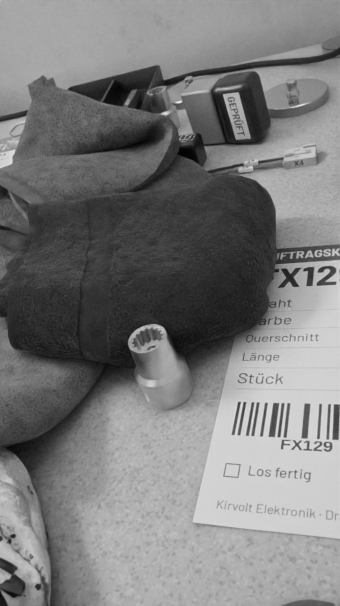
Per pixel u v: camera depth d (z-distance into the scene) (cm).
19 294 32.1
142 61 76.5
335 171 45.7
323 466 26.3
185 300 31.5
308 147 48.2
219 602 23.0
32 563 23.9
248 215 35.3
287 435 28.1
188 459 28.7
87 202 37.7
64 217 37.6
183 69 76.5
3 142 73.4
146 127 45.9
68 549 26.7
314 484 25.7
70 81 79.8
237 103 50.5
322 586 22.4
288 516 24.9
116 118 45.6
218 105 51.7
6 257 41.8
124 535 26.4
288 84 56.6
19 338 32.2
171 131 45.7
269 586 23.0
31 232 37.8
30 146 48.5
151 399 31.3
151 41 74.6
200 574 24.1
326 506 24.8
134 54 76.0
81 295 31.9
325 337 32.3
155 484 28.1
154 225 35.6
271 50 73.3
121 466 29.5
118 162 44.9
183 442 29.5
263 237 35.0
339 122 51.9
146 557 25.3
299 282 36.6
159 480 28.2
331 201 42.6
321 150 48.9
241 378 31.7
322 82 57.5
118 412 32.4
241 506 25.9
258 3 69.7
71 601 24.7
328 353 31.4
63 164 43.4
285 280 37.1
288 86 56.7
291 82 56.3
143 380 30.6
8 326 32.0
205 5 70.7
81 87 73.6
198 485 27.4
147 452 29.7
